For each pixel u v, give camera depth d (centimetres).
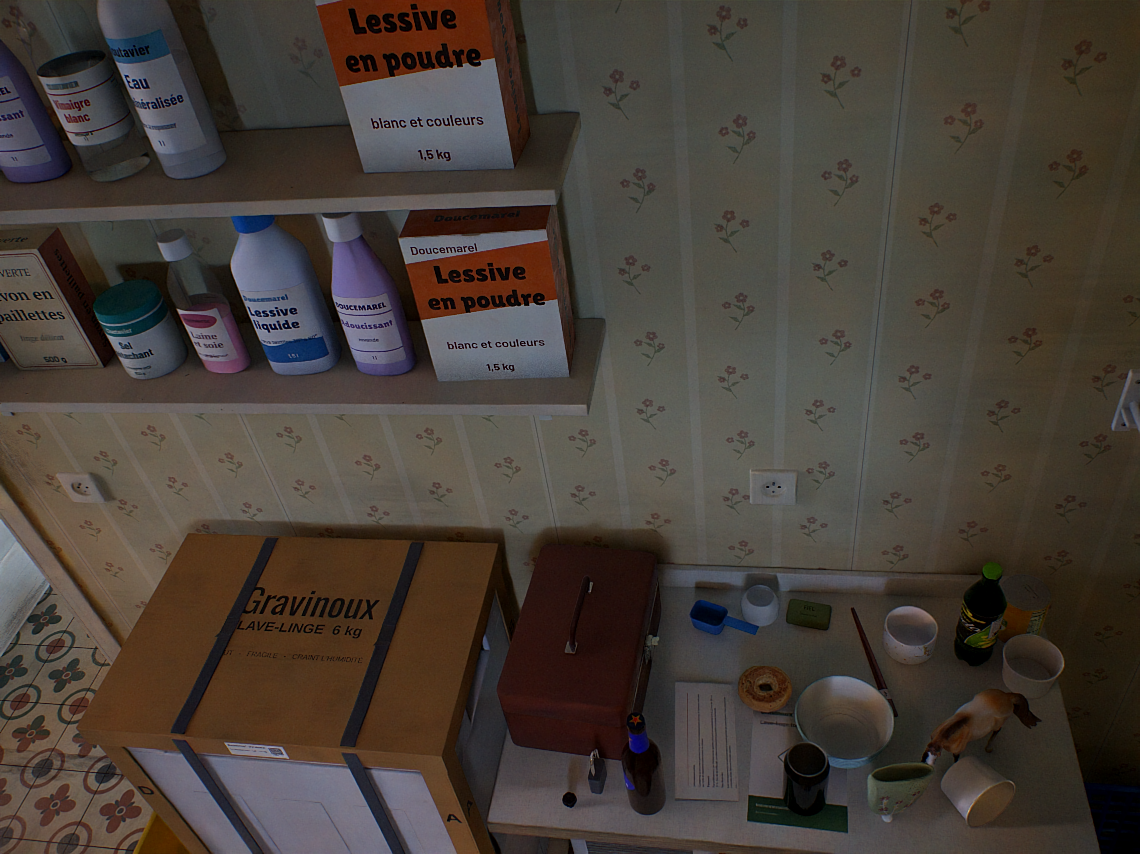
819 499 164.4
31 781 272.3
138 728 157.5
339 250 128.5
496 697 181.7
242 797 170.6
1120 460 149.1
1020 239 126.9
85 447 184.1
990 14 109.0
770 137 122.5
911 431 151.4
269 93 128.7
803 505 166.0
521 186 111.1
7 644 308.7
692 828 148.9
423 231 123.7
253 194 118.1
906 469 156.9
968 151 120.0
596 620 160.7
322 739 151.7
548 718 154.2
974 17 109.5
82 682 295.8
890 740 147.1
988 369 141.4
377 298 132.0
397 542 180.8
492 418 163.0
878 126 119.5
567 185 131.4
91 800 265.5
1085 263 127.8
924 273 132.3
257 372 146.0
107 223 147.3
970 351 139.8
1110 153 117.5
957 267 131.0
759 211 129.7
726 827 148.4
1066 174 120.1
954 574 172.0
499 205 112.1
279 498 185.7
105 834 257.5
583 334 142.8
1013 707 145.8
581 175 130.1
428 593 170.8
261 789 167.2
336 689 158.3
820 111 119.3
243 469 181.5
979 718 143.6
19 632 313.9
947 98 116.0
